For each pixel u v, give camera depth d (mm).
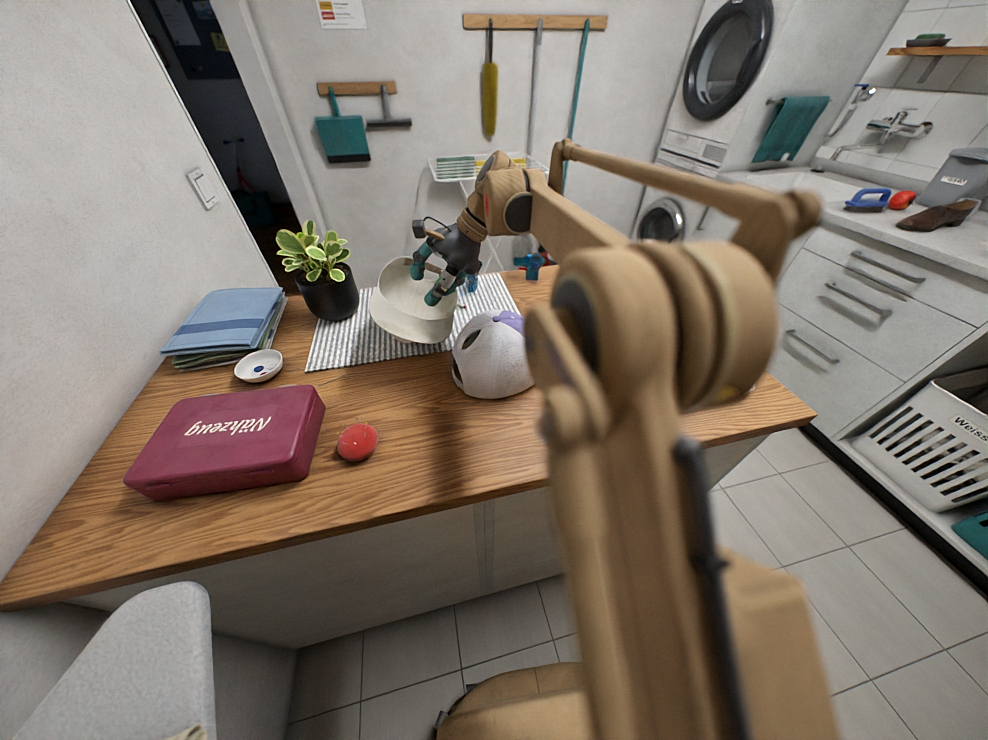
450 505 478
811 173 1714
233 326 673
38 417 460
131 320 628
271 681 863
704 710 129
